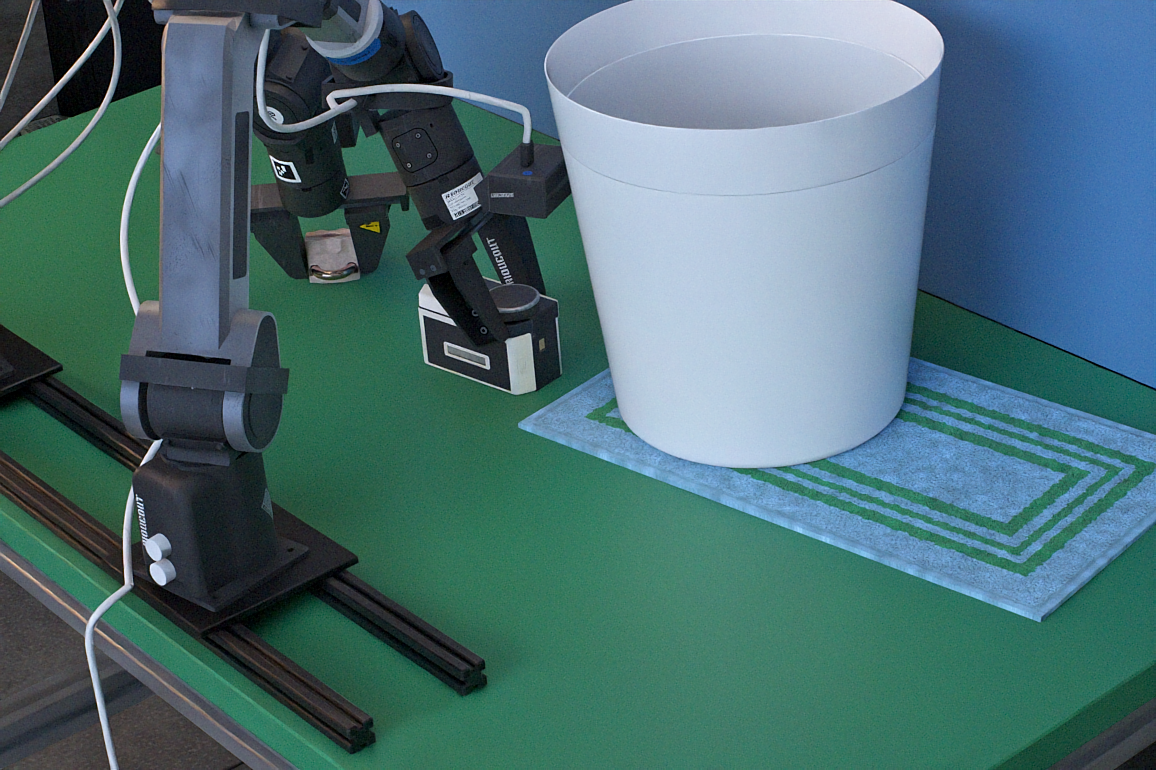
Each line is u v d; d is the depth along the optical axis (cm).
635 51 197.7
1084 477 185.7
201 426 172.5
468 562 183.1
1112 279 196.2
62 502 190.4
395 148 198.0
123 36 453.2
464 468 194.5
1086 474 186.0
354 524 188.7
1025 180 199.8
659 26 198.1
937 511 183.3
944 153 205.8
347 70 191.9
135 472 175.3
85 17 448.2
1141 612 171.0
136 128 257.4
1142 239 192.2
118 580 183.7
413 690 170.0
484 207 199.2
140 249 232.5
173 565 176.0
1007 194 201.9
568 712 166.6
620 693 168.0
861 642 170.8
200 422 172.4
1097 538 178.6
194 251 171.5
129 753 306.3
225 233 170.8
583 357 208.2
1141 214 191.4
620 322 188.7
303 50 204.4
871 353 187.3
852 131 175.5
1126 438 189.9
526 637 174.4
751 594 176.8
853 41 196.5
